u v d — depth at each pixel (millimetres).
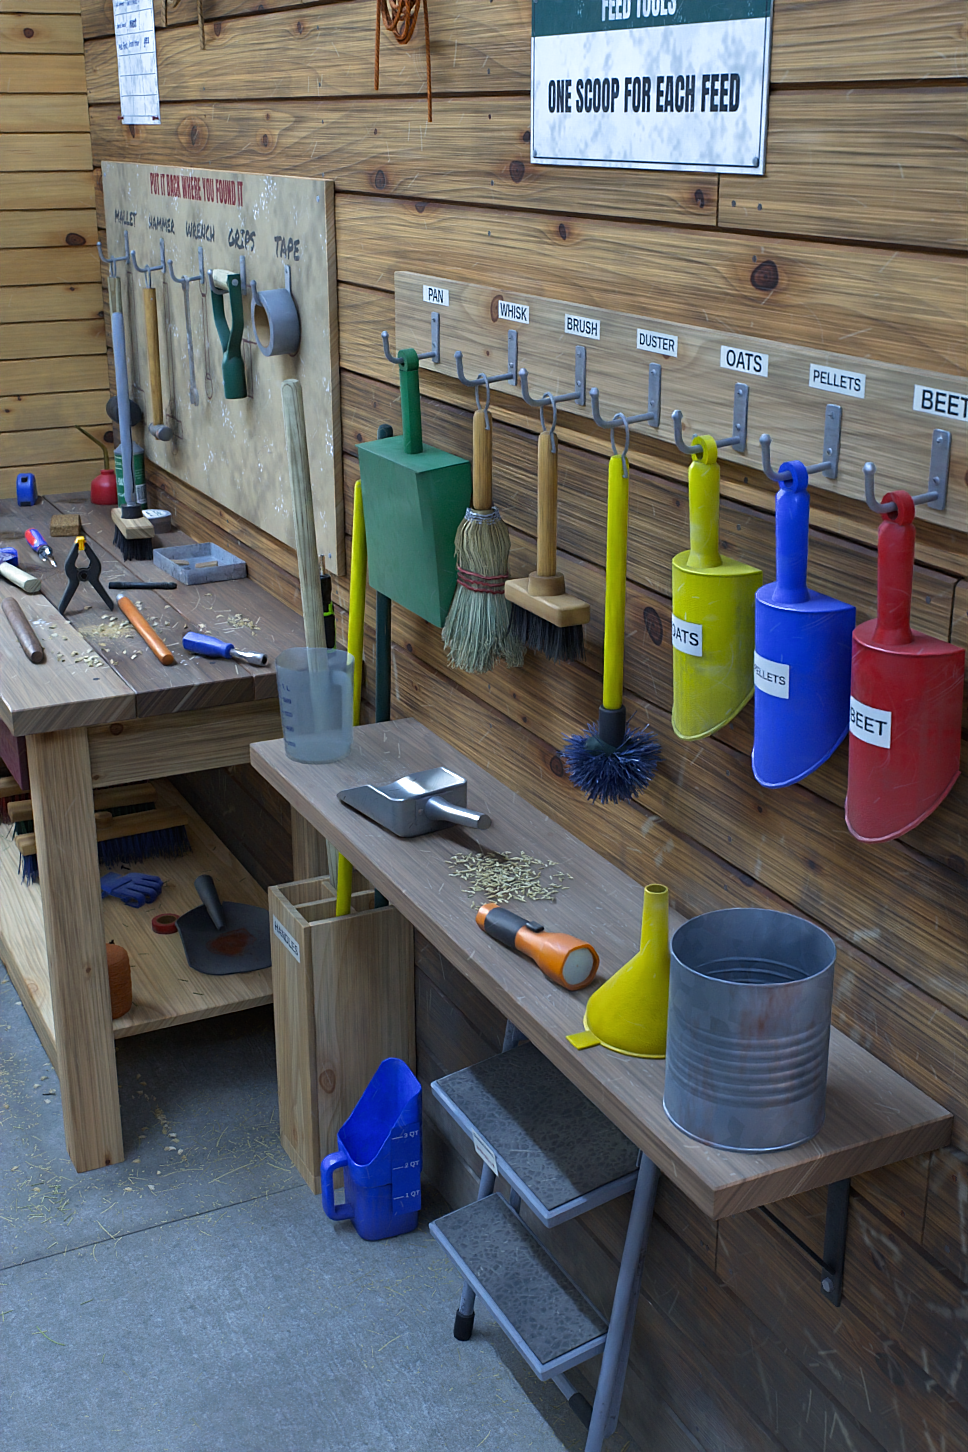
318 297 2807
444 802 2260
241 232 3103
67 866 2845
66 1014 2927
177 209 3433
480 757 2544
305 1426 2448
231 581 3399
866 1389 1871
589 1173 2197
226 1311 2683
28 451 4181
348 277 2725
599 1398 2253
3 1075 3344
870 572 1651
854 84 1571
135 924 3472
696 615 1792
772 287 1723
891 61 1515
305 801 2430
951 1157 1674
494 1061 2453
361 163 2610
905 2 1488
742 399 1757
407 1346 2606
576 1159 2226
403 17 2302
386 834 2302
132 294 3834
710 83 1759
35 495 4072
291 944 2867
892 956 1711
